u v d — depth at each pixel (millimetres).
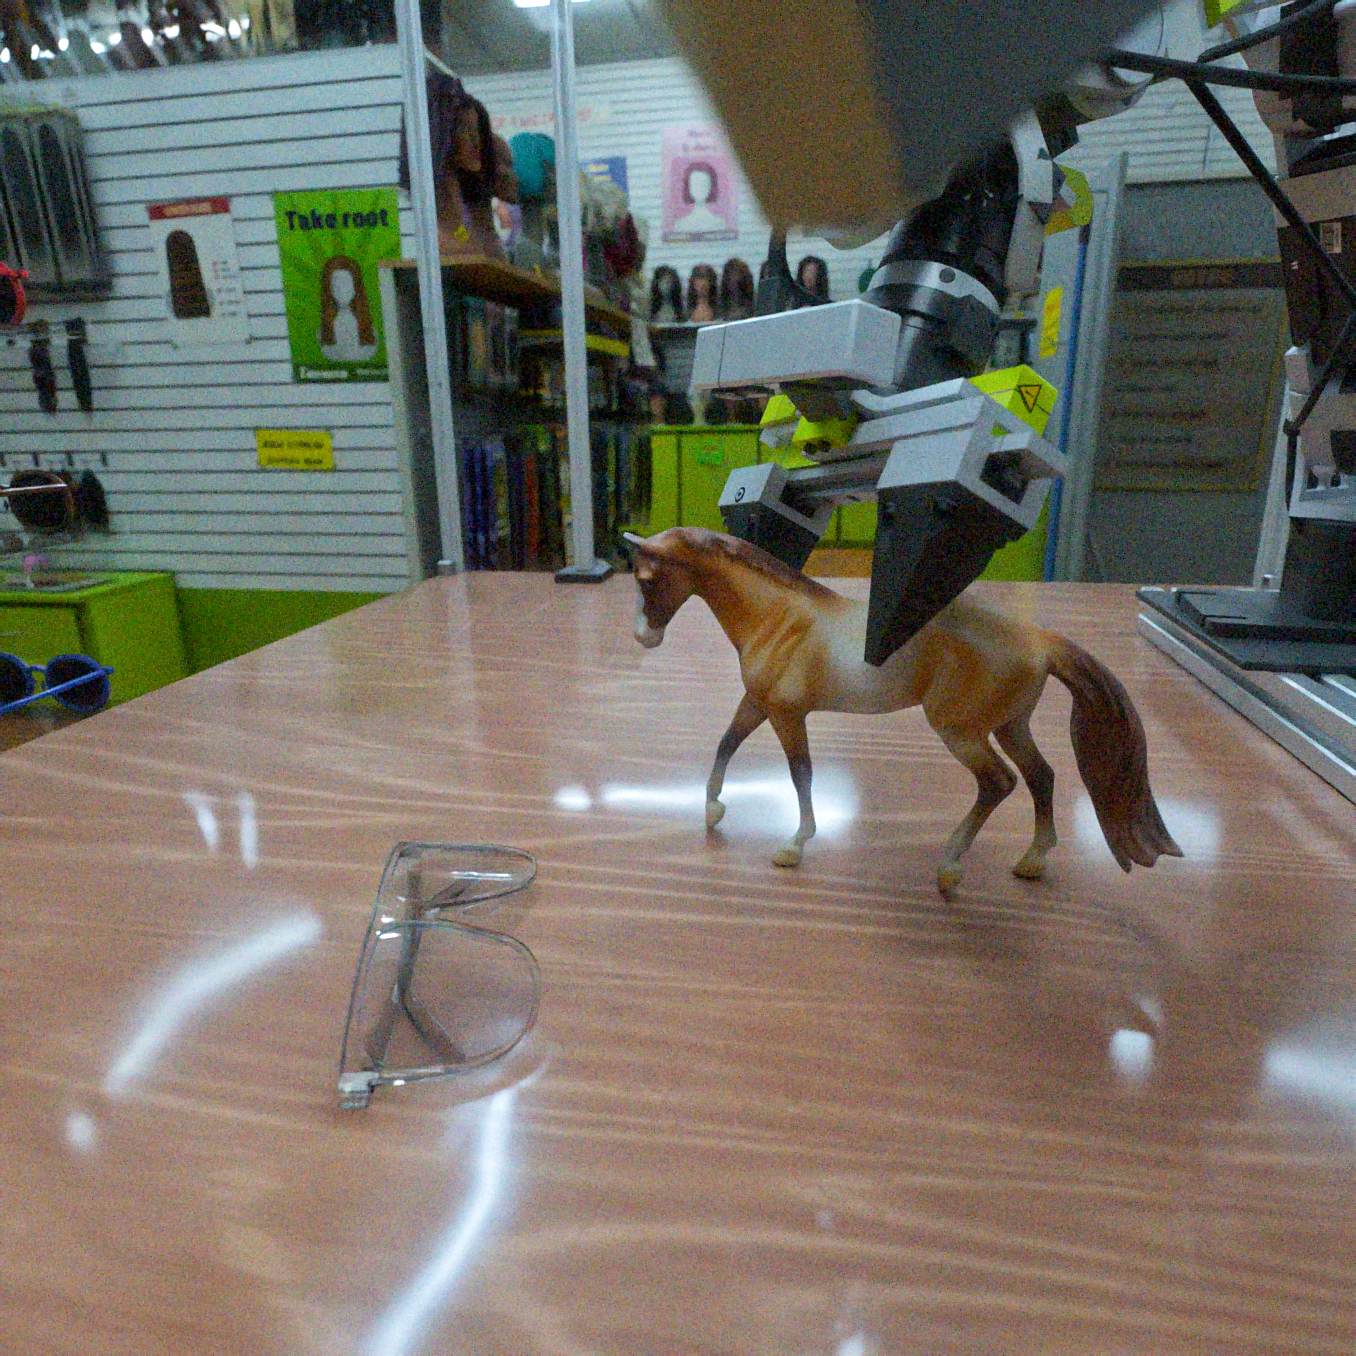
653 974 333
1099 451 2739
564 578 1090
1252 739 551
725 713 615
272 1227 232
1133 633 808
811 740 563
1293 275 553
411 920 328
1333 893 379
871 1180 243
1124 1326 203
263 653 793
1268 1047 290
